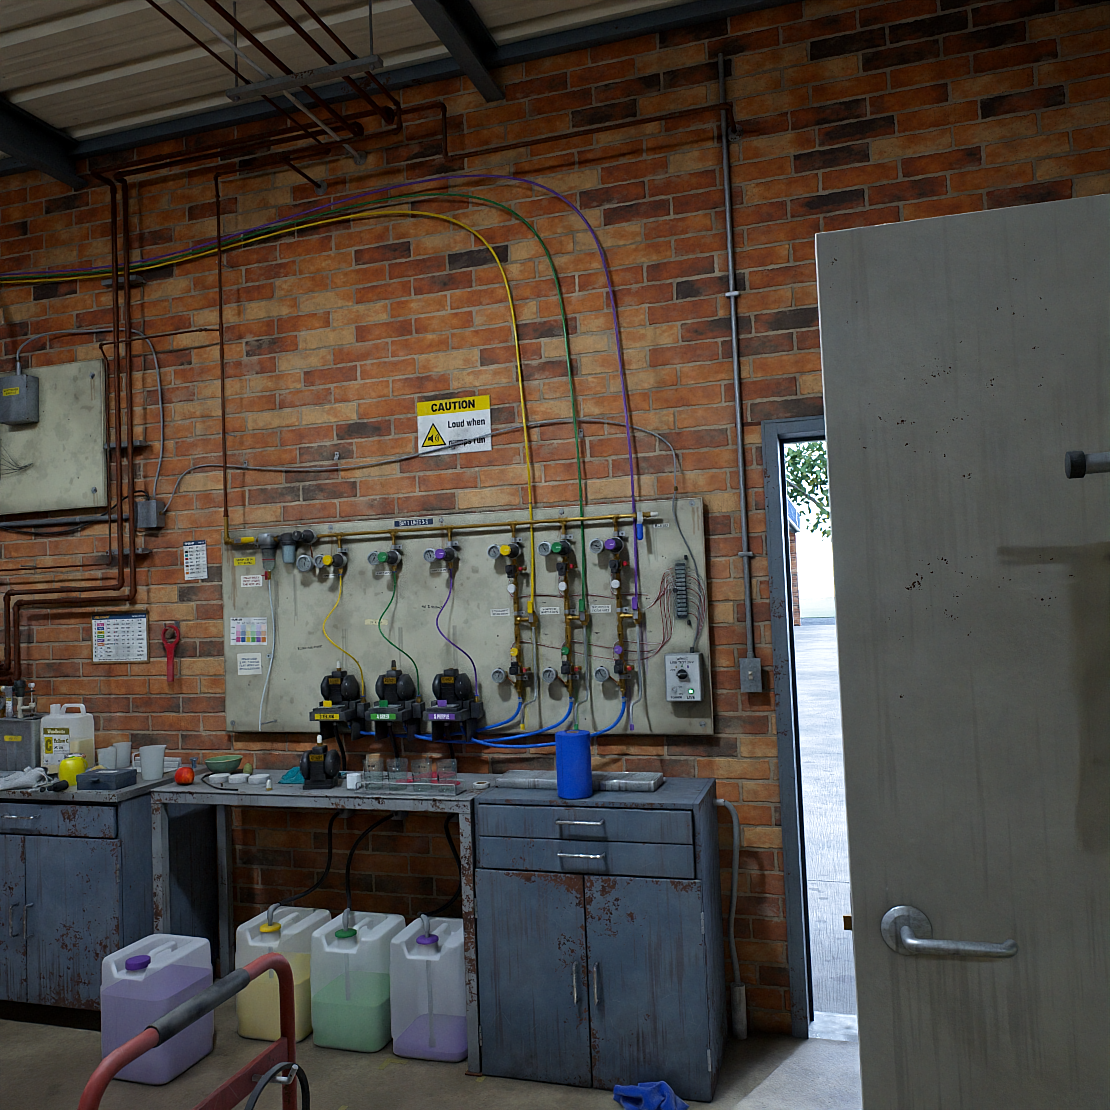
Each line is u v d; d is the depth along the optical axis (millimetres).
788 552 3275
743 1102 2725
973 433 1288
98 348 4069
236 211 3878
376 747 3608
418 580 3527
